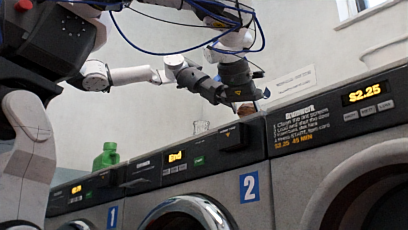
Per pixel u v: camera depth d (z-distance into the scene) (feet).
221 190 4.321
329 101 3.693
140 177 5.448
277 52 8.961
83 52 3.889
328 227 3.202
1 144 3.685
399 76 3.290
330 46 7.964
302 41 8.538
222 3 3.615
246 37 4.305
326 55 7.960
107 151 7.649
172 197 4.629
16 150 3.246
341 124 3.524
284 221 3.634
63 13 3.816
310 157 3.663
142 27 10.269
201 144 4.774
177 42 10.677
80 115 8.433
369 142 3.308
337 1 8.257
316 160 3.608
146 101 9.418
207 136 4.746
